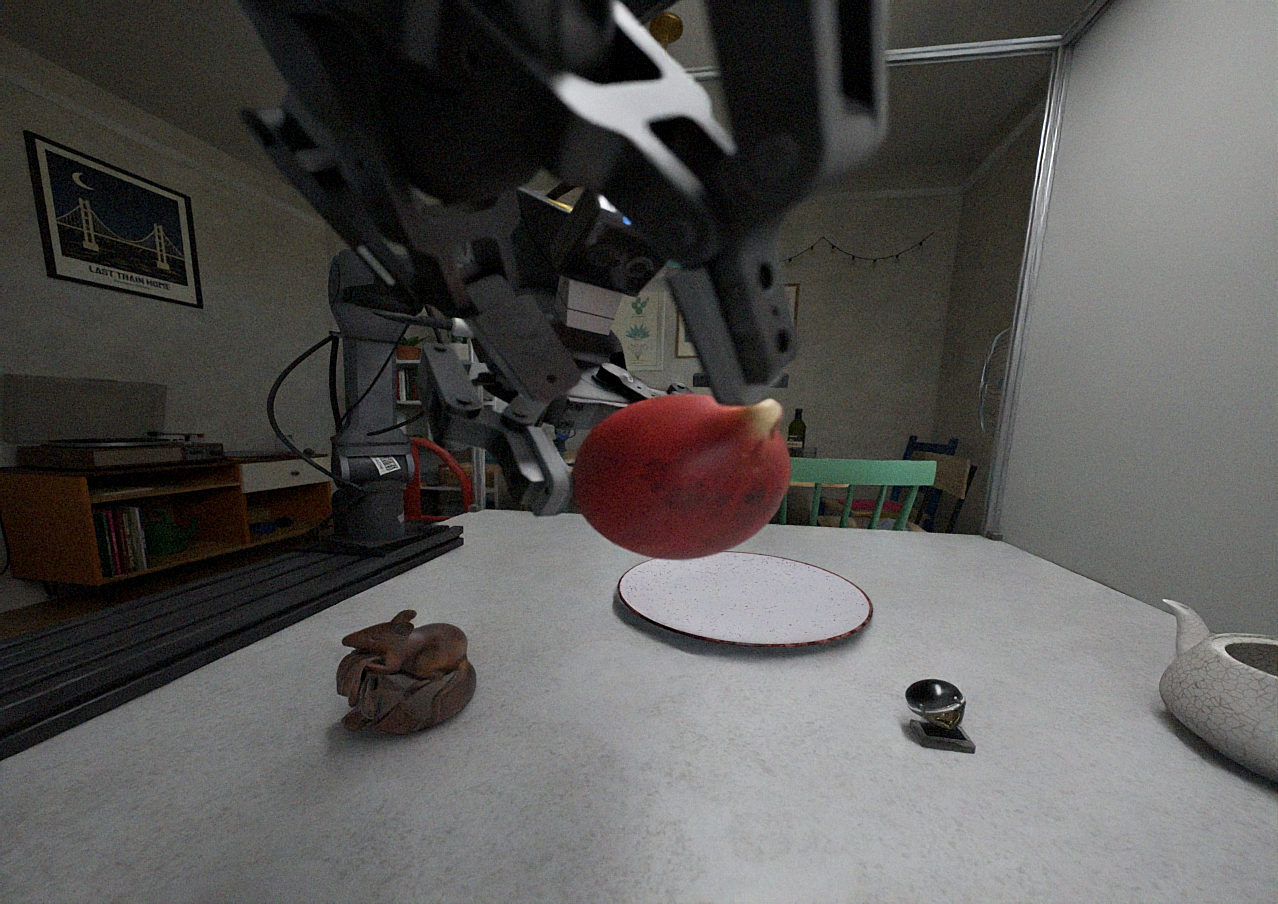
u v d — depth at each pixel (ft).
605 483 0.413
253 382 8.019
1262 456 1.387
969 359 6.706
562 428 0.666
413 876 0.648
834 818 0.758
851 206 7.533
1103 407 1.985
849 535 2.689
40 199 5.445
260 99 6.088
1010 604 1.692
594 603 1.619
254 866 0.657
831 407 8.057
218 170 7.295
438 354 0.583
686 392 0.825
